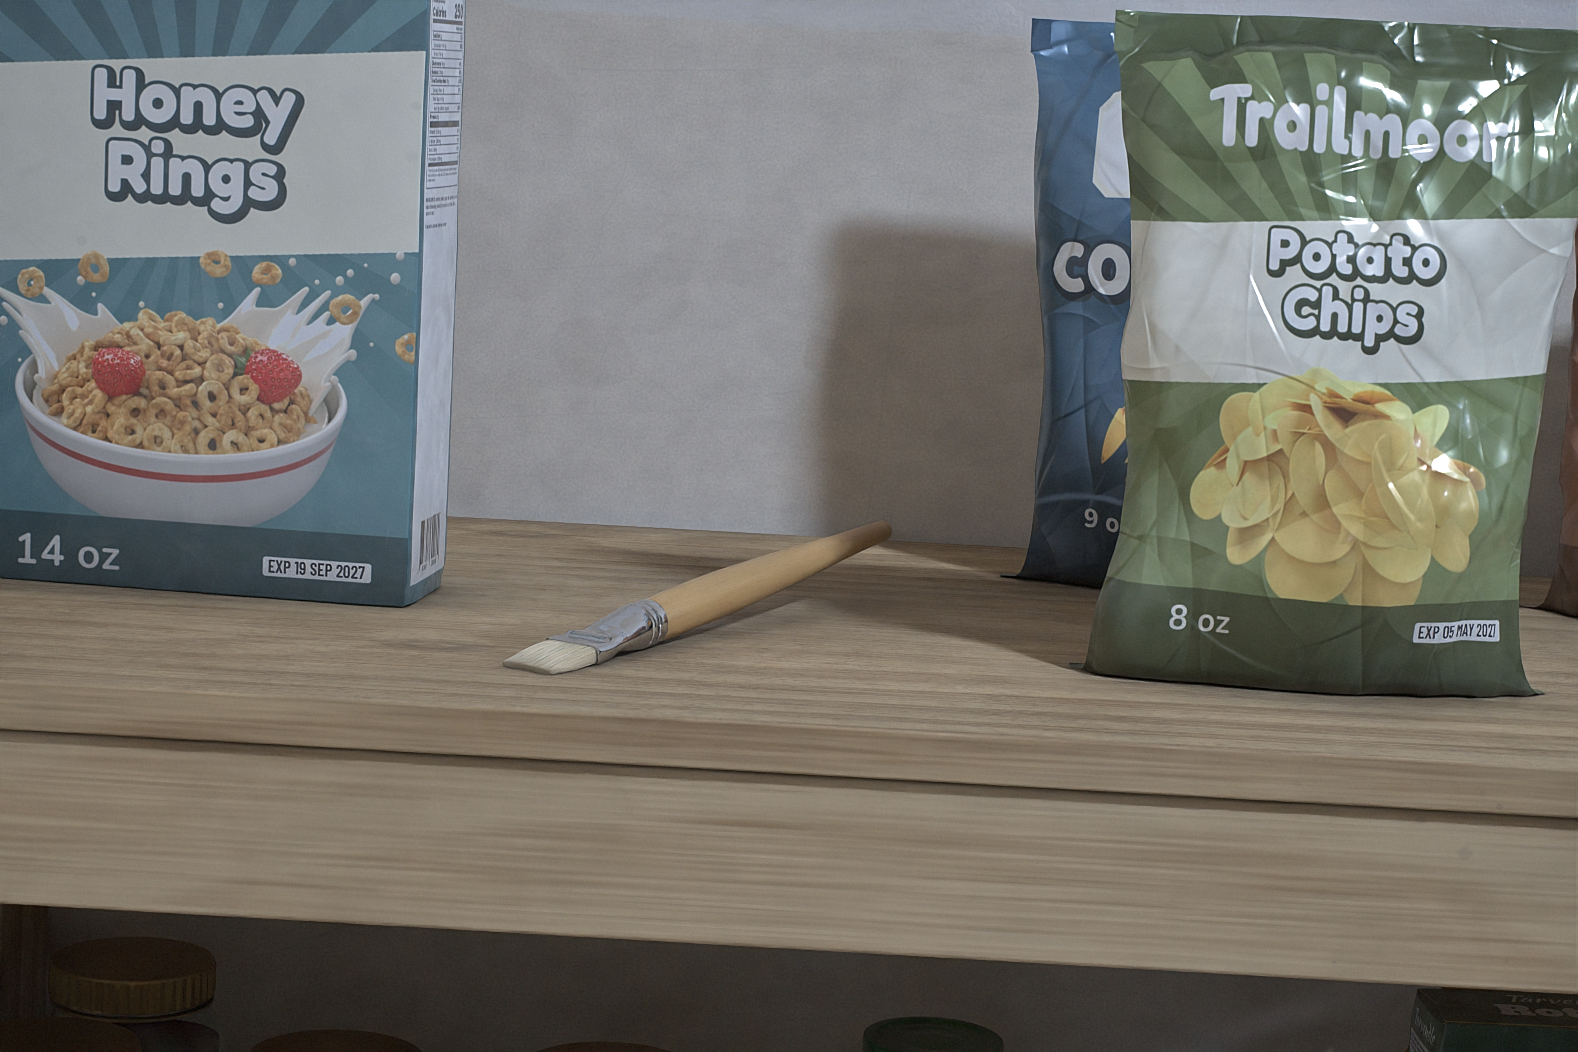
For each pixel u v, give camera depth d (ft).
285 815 3.663
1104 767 3.615
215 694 3.633
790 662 3.996
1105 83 4.621
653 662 3.948
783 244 5.082
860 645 4.141
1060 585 4.728
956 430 5.115
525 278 5.101
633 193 5.077
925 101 5.044
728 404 5.120
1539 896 3.635
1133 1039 5.247
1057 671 4.030
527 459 5.141
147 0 4.171
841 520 5.141
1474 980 3.651
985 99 5.041
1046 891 3.651
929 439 5.119
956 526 5.137
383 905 3.675
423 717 3.629
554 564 4.677
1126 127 3.933
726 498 5.141
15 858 3.680
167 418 4.241
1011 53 5.030
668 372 5.115
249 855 3.671
